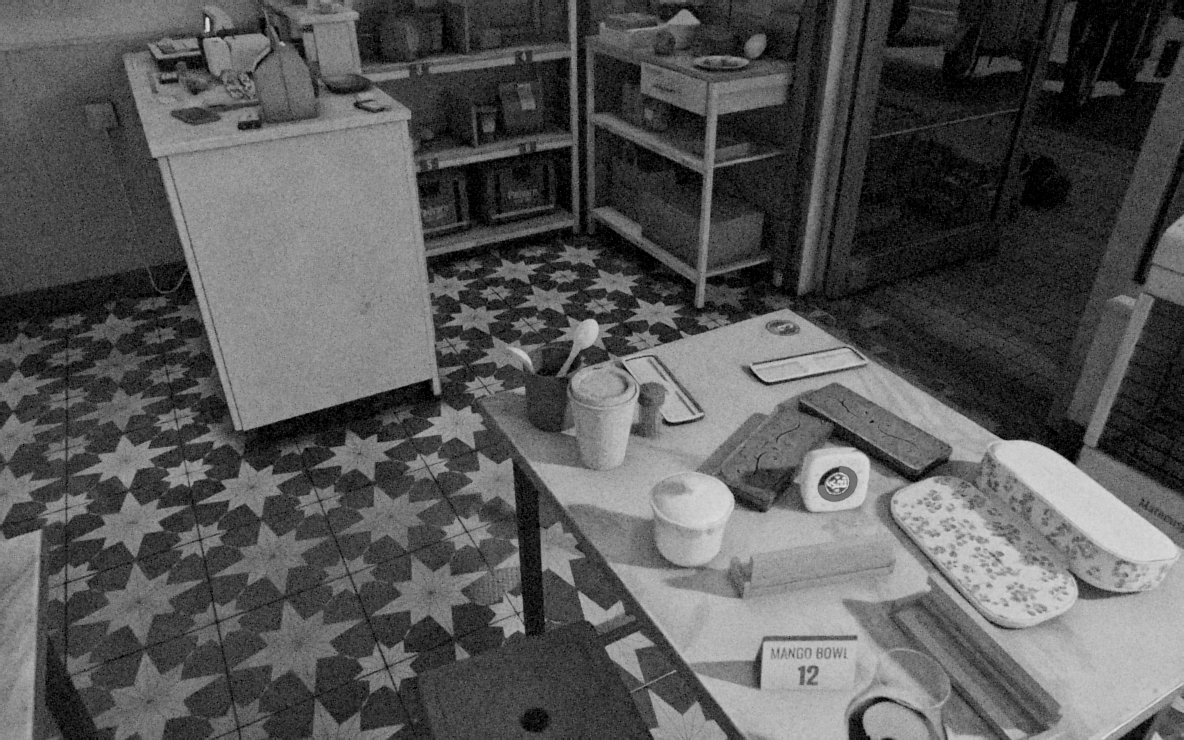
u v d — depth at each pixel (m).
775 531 0.980
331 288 2.225
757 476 1.034
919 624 0.842
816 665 0.784
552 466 1.094
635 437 1.146
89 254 3.102
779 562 0.871
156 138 1.912
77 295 3.144
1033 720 0.746
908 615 0.852
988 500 0.977
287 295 2.175
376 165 2.127
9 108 2.777
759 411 1.194
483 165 3.445
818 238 3.043
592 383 1.052
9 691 0.808
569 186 3.822
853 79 2.700
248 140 1.941
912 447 1.078
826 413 1.148
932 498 0.994
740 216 3.001
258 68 1.948
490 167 3.421
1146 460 1.749
